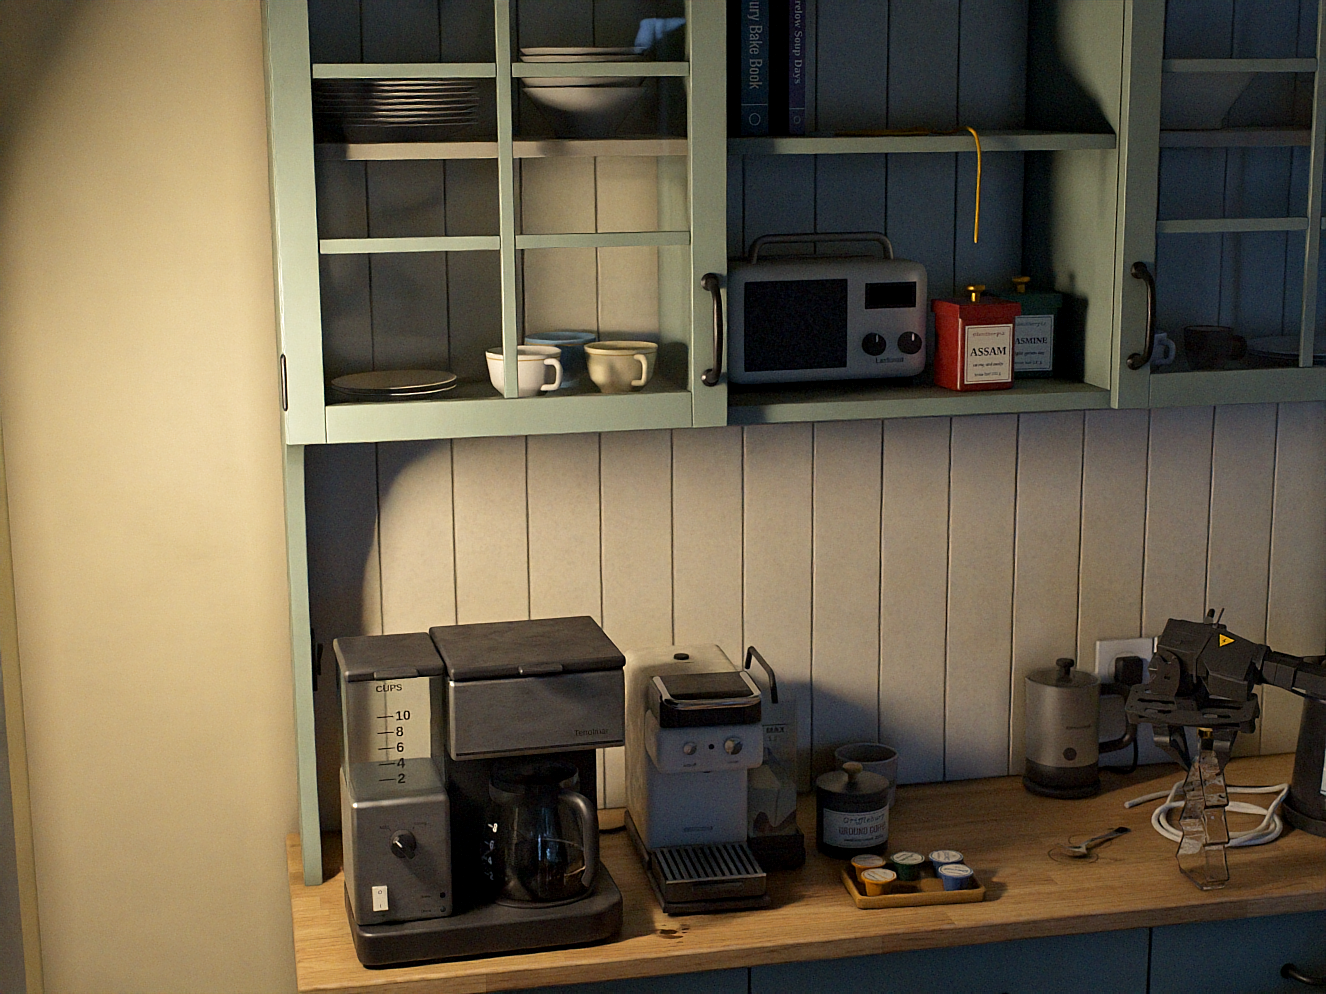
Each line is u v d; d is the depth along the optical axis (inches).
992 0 103.91
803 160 103.47
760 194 103.34
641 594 106.19
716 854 96.91
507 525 103.95
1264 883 97.51
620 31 100.25
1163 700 94.84
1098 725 109.39
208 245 99.25
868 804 100.23
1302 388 98.39
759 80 93.65
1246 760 115.20
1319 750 103.55
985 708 111.65
